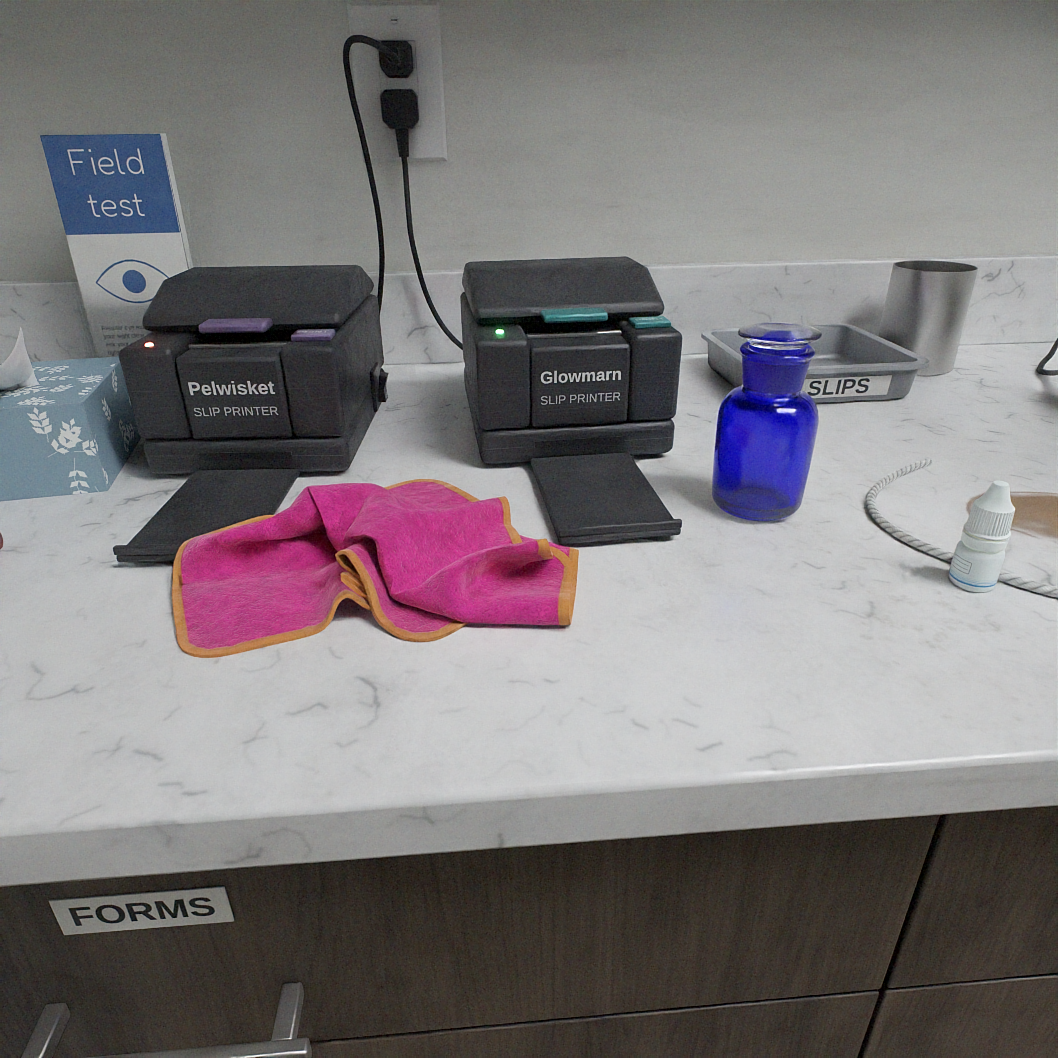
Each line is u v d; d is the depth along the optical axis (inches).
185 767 11.36
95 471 19.90
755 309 30.91
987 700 12.46
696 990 14.78
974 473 20.55
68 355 29.56
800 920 14.02
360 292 22.82
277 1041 12.71
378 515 15.47
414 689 12.89
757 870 13.26
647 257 30.46
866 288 30.88
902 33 27.55
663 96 27.86
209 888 12.30
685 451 22.20
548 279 21.63
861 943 14.50
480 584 14.95
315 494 16.03
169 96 26.62
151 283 26.39
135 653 13.88
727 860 13.07
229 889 12.40
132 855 10.78
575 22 26.58
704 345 31.44
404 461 21.79
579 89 27.54
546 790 10.92
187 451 20.32
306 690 12.90
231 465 20.52
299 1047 12.63
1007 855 13.63
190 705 12.60
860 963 14.80
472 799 10.84
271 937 13.03
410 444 22.97
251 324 19.56
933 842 13.45
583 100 27.71
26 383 20.41
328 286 21.10
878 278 30.74
